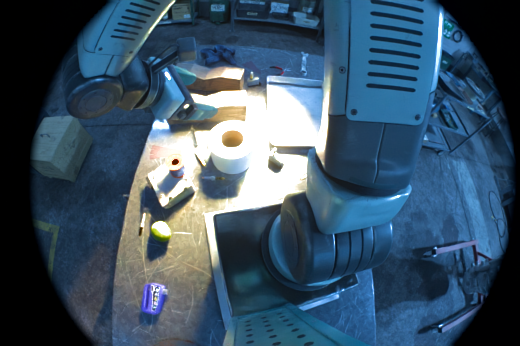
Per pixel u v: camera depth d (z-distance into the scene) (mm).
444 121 1718
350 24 86
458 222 1765
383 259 212
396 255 1519
